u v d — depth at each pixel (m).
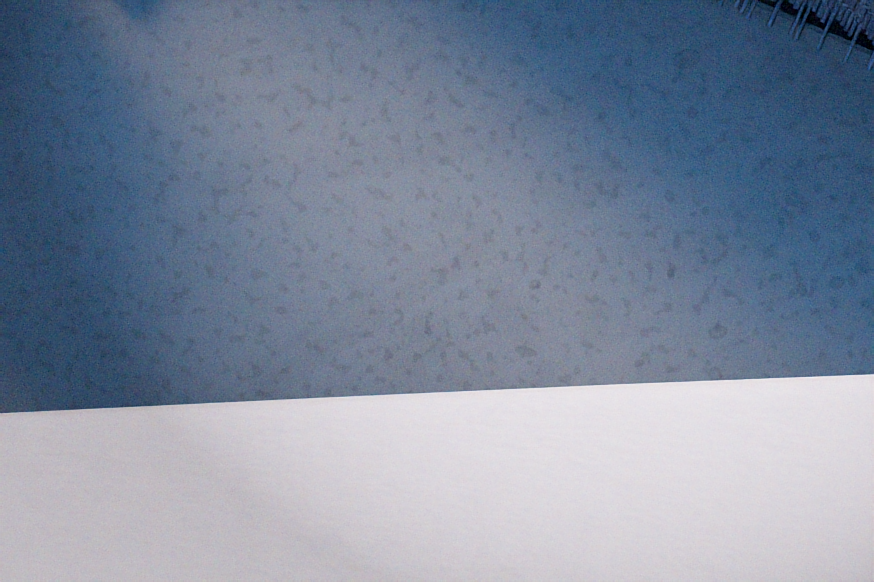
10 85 0.378
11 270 0.373
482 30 0.365
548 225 0.359
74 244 0.372
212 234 0.368
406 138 0.365
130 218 0.371
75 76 0.376
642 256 0.356
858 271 0.350
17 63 0.378
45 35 0.378
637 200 0.357
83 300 0.370
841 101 0.354
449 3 0.367
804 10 0.342
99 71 0.375
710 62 0.358
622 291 0.356
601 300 0.356
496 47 0.365
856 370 0.348
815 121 0.354
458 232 0.361
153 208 0.370
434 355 0.359
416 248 0.362
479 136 0.363
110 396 0.367
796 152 0.354
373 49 0.368
